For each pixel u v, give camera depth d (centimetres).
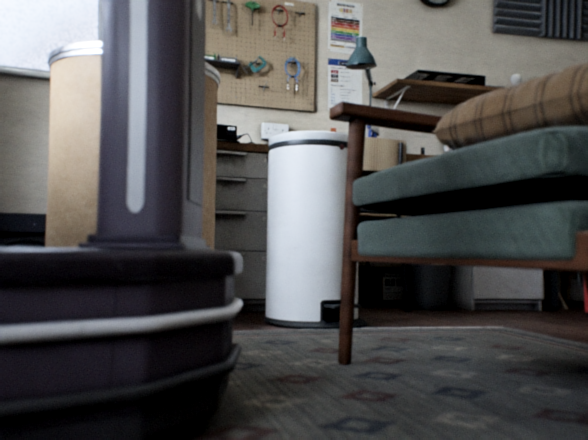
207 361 79.5
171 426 73.8
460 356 149.5
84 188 184.4
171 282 73.4
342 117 138.1
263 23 325.8
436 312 268.2
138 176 78.9
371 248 124.5
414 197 106.9
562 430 89.7
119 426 68.0
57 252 64.3
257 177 256.7
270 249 213.5
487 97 108.1
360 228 129.8
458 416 94.3
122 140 79.2
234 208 253.0
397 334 186.8
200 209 98.7
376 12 348.1
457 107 115.0
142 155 79.1
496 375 127.5
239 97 319.3
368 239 126.0
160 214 78.8
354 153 137.4
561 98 93.7
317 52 336.2
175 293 74.0
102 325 65.7
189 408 76.8
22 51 311.0
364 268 322.2
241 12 322.7
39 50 313.2
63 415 64.8
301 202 205.5
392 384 115.1
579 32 381.3
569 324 236.9
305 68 331.1
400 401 102.2
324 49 337.5
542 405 103.8
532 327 222.4
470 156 90.5
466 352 156.0
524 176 80.5
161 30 80.5
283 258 207.1
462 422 91.0
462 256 96.0
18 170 288.9
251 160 256.5
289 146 209.0
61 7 317.7
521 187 84.4
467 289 287.7
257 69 318.3
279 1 329.3
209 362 79.9
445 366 135.4
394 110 139.8
